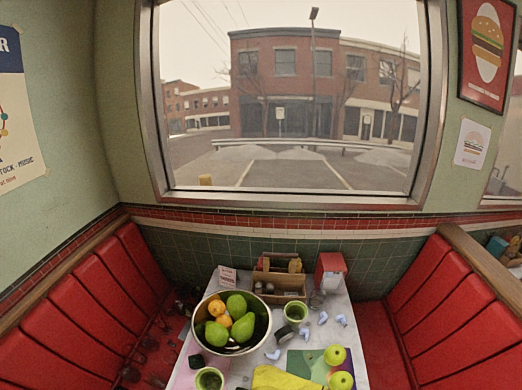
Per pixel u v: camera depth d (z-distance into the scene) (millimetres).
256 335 516
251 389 351
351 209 653
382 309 787
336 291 668
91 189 631
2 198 225
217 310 558
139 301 745
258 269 731
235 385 366
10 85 191
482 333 199
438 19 265
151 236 886
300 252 773
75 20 316
